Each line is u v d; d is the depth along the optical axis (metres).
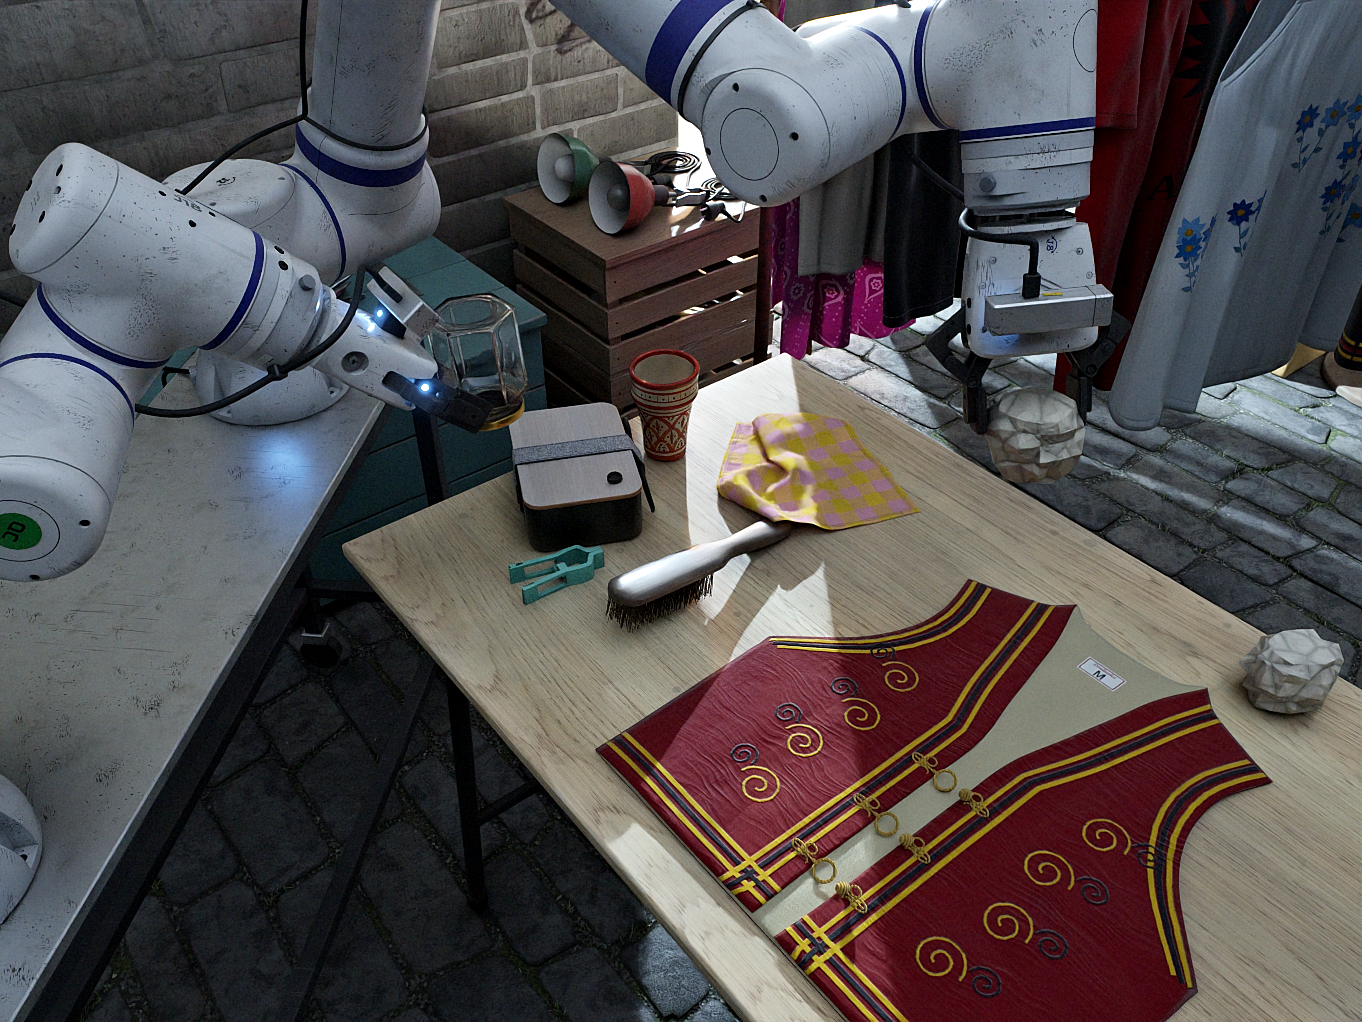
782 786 0.977
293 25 2.074
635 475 1.223
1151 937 0.866
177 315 0.842
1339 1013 0.828
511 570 1.176
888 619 1.143
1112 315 0.933
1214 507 2.481
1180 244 1.256
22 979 0.885
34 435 0.745
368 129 1.366
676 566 1.125
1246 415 2.754
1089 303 0.868
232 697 1.789
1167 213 1.416
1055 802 0.963
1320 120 1.257
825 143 0.824
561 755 1.010
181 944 1.690
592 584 1.186
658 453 1.345
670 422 1.311
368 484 2.111
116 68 1.934
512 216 2.462
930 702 1.051
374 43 1.276
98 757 1.051
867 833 0.943
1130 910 0.884
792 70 0.818
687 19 0.842
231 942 1.687
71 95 1.913
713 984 0.855
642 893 0.905
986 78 0.857
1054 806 0.960
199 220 0.837
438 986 1.631
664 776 0.983
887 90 0.873
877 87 0.863
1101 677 1.077
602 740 1.023
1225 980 0.846
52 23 1.848
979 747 1.013
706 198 2.419
